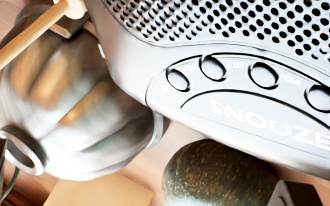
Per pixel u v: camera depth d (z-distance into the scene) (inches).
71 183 17.96
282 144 7.93
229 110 8.01
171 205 12.62
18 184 24.23
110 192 17.54
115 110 12.21
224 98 7.88
